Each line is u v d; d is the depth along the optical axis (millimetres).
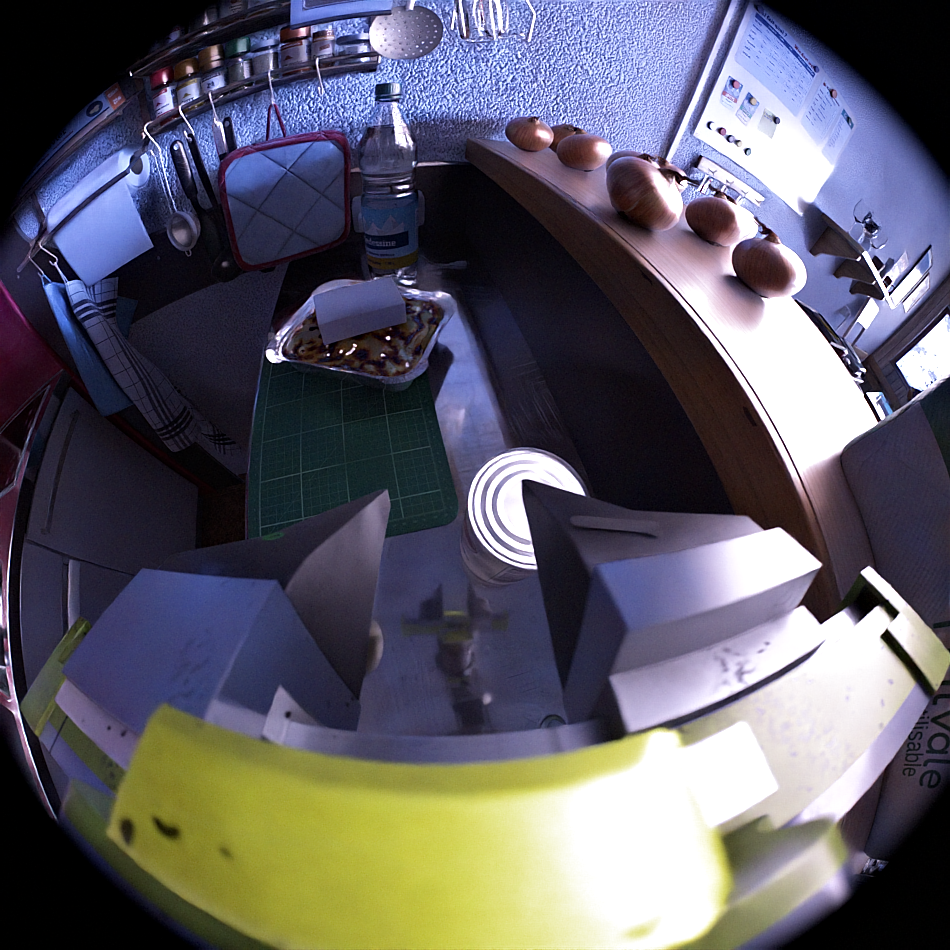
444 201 466
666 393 199
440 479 307
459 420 341
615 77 229
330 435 310
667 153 380
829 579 89
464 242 518
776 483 117
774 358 153
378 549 84
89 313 207
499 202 358
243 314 533
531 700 237
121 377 332
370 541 78
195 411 584
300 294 406
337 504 282
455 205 480
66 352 268
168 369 536
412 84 231
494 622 263
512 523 186
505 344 401
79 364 234
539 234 294
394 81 217
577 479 203
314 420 315
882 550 92
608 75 227
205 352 563
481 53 191
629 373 232
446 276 456
